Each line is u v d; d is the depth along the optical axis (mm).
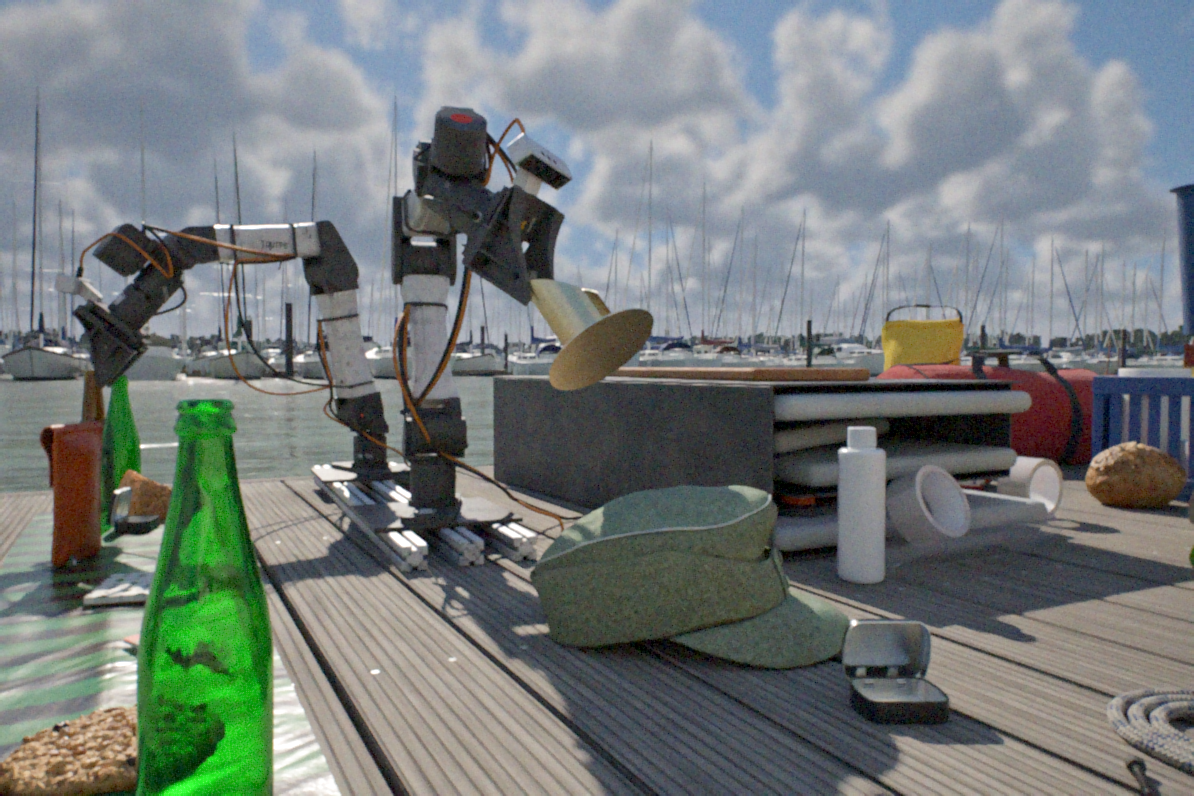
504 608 857
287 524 1313
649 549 698
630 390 1329
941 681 664
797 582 961
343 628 793
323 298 1591
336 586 943
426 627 795
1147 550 1147
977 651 735
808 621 712
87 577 989
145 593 878
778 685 654
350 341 1609
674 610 692
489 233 921
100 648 736
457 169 958
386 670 684
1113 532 1268
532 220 970
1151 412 1610
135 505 1331
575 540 738
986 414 1314
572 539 743
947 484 1125
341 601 883
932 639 765
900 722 585
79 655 724
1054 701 628
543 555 774
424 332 1213
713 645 687
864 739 562
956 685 656
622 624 701
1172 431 1574
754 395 1071
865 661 636
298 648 738
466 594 910
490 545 1147
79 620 820
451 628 792
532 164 926
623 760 530
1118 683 666
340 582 961
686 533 701
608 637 707
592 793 488
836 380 1191
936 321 2476
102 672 677
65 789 482
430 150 1009
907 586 947
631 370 1586
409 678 666
